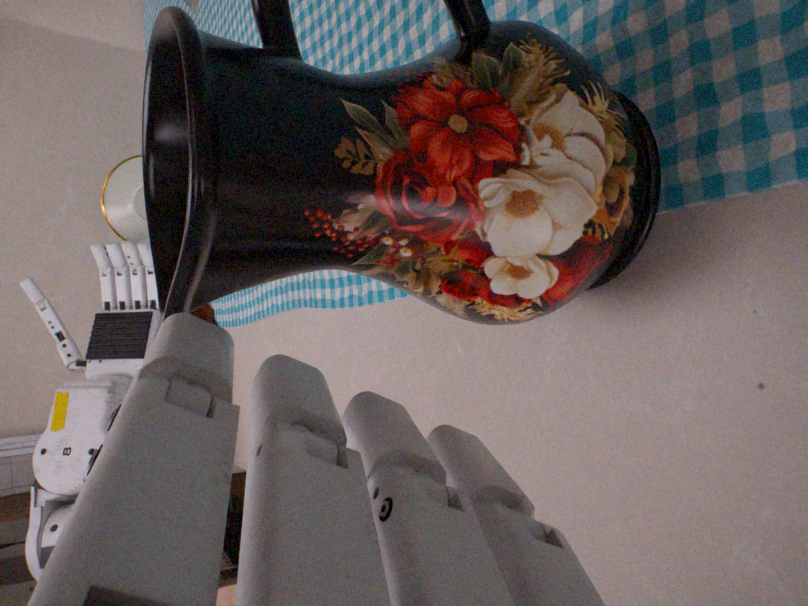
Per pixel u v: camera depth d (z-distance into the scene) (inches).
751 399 7.30
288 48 6.47
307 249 6.48
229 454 2.99
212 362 3.85
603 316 9.17
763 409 7.18
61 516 24.70
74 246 40.16
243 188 5.55
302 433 3.49
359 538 2.92
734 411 7.49
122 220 29.38
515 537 3.81
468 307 7.80
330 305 17.38
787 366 6.93
